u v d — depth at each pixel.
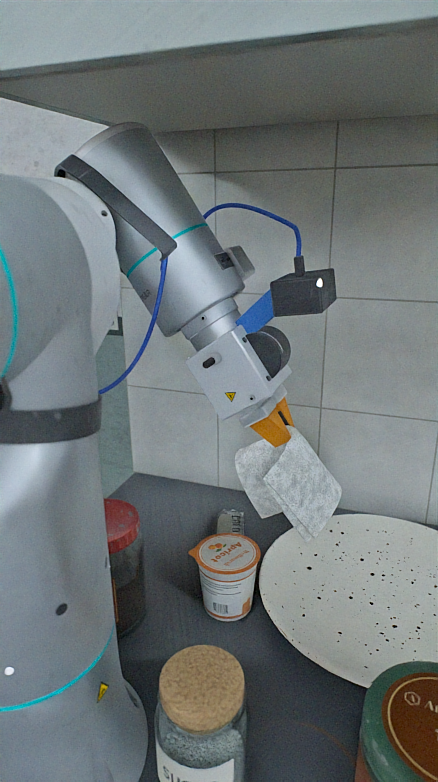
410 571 0.594
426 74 0.388
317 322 0.664
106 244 0.311
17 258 0.243
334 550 0.629
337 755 0.403
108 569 0.357
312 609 0.537
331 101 0.482
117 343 0.792
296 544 0.629
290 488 0.510
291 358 0.691
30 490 0.277
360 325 0.646
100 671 0.350
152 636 0.518
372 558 0.616
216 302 0.484
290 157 0.613
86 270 0.289
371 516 0.672
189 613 0.547
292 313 0.461
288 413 0.549
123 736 0.384
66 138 0.716
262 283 0.673
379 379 0.659
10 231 0.244
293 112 0.534
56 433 0.285
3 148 0.755
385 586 0.572
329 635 0.503
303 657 0.492
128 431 0.838
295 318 0.672
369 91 0.442
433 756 0.306
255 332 0.501
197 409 0.767
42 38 0.357
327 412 0.697
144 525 0.701
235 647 0.504
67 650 0.319
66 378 0.288
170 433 0.797
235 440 0.761
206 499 0.762
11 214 0.250
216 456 0.781
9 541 0.277
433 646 0.491
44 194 0.284
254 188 0.639
